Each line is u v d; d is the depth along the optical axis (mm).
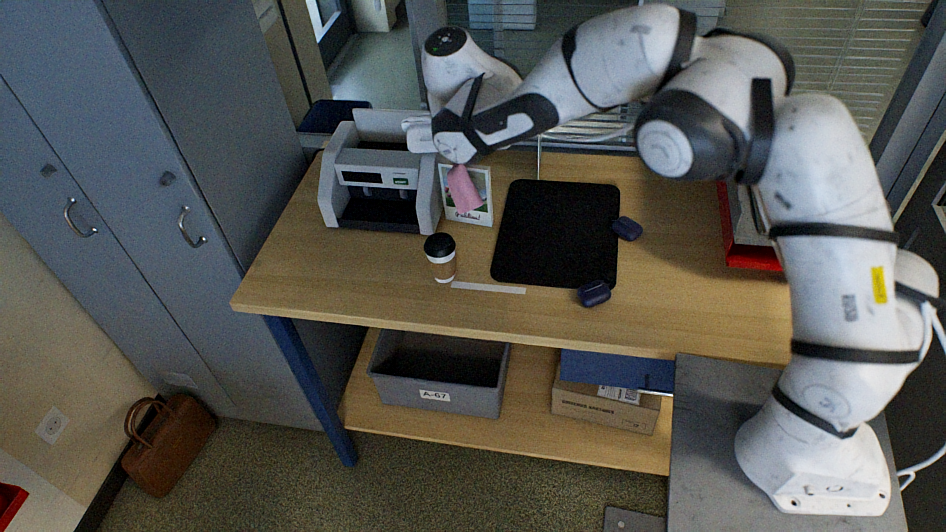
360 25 4114
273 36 2676
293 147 1676
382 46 3970
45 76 1116
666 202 1405
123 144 1211
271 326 1410
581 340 1158
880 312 627
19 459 1615
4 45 1080
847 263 622
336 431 1782
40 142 1254
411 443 2018
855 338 632
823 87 3259
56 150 1263
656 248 1308
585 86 733
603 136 823
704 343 1132
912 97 1297
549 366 1924
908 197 2631
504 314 1216
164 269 1516
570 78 742
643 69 667
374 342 2042
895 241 626
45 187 1363
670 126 613
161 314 1686
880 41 3542
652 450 1706
